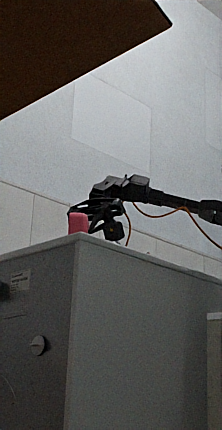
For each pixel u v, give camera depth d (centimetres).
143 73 266.2
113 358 129.5
